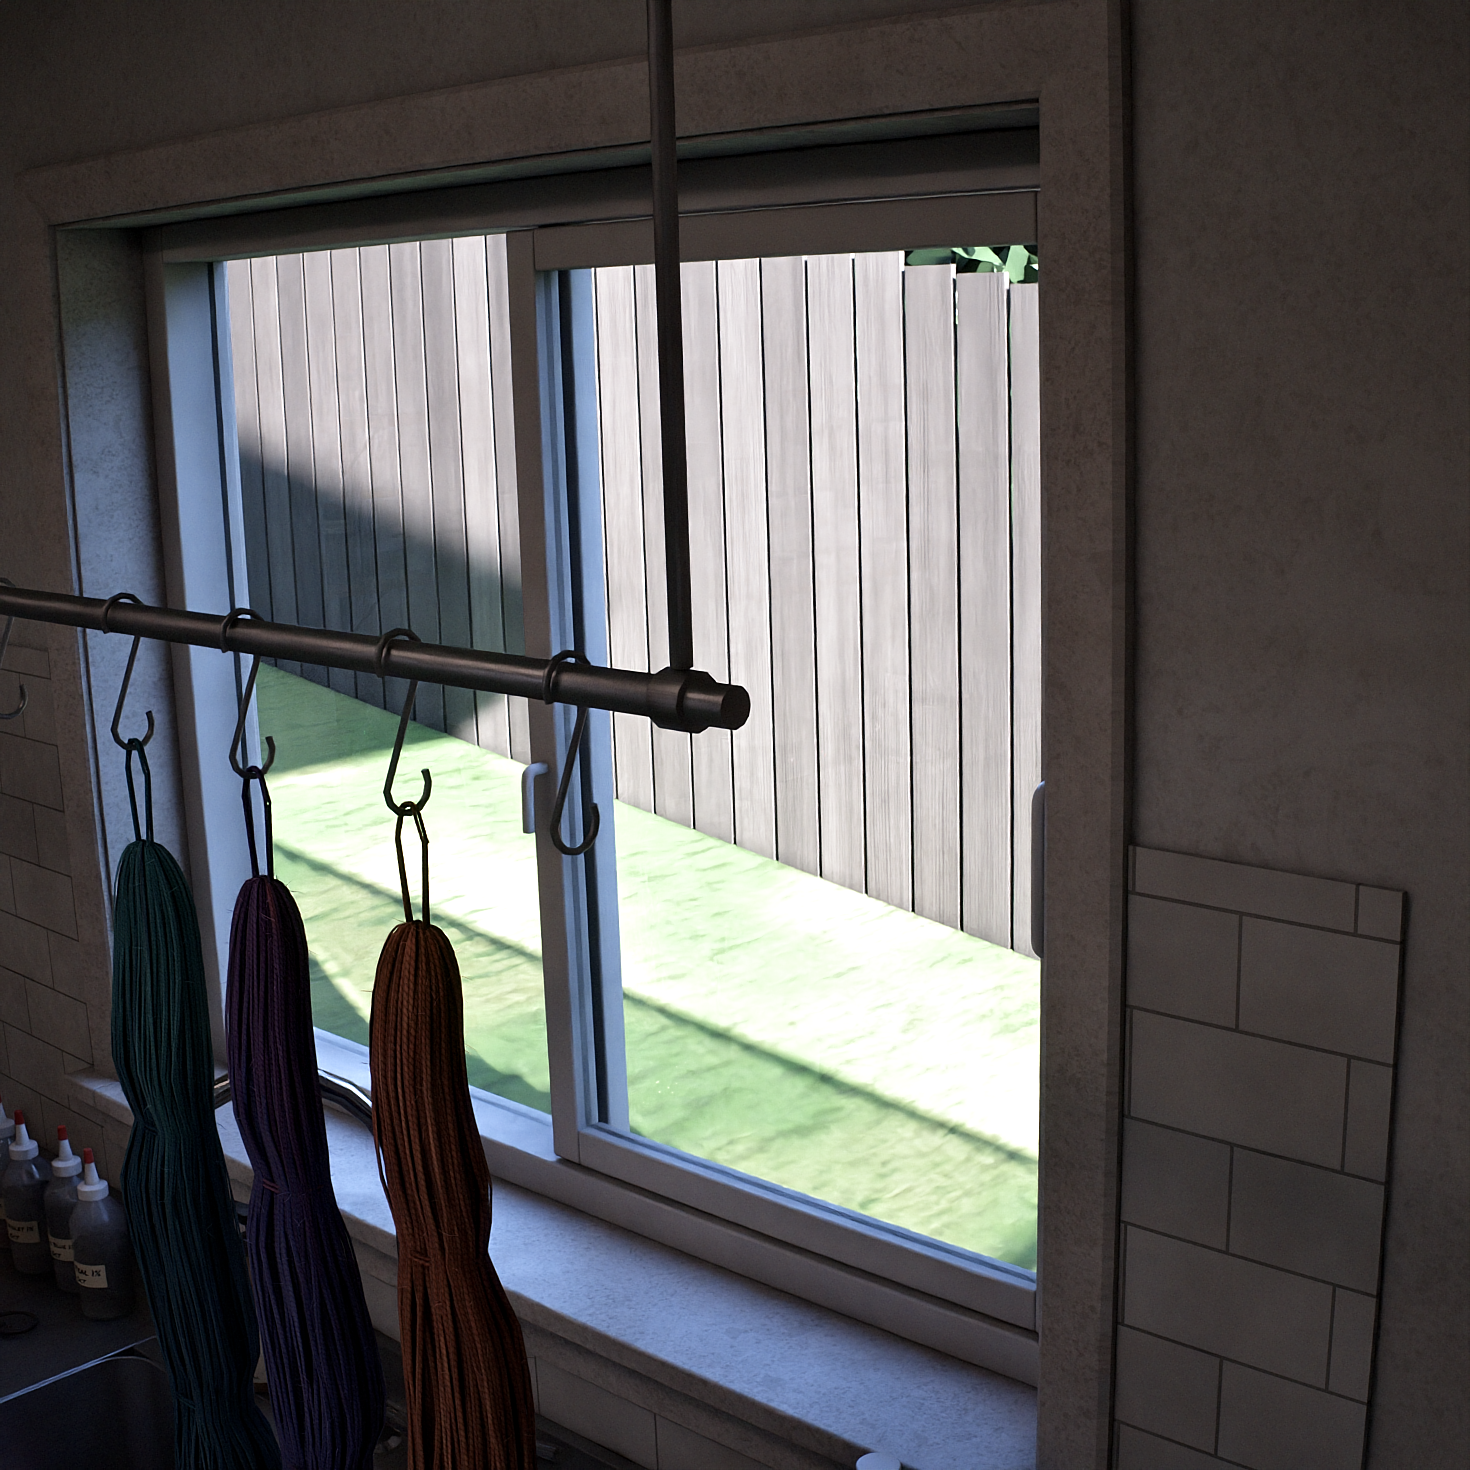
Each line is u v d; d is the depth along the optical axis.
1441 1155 1.110
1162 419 1.154
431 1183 0.978
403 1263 1.011
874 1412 1.455
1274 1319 1.198
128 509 2.068
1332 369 1.076
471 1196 0.985
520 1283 1.675
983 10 1.168
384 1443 1.779
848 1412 1.456
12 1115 2.379
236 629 1.025
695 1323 1.600
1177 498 1.157
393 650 0.938
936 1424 1.435
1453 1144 1.104
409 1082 0.967
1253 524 1.126
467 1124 0.978
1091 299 1.154
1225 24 1.079
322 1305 1.083
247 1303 1.188
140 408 2.063
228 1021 1.088
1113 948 1.225
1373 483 1.071
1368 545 1.080
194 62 1.750
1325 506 1.094
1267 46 1.065
